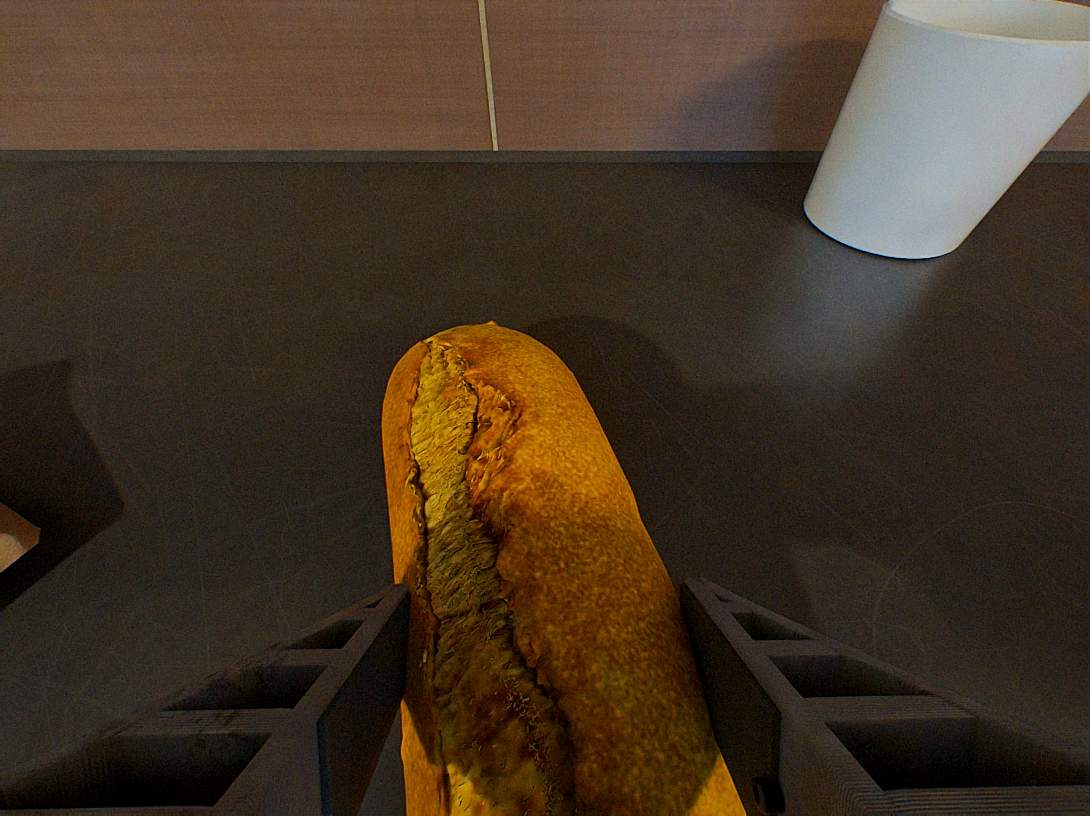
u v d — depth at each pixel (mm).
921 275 210
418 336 186
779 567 126
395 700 75
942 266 214
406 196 261
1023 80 157
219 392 168
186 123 279
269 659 62
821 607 119
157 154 292
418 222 242
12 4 235
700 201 254
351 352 180
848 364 174
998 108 165
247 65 254
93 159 293
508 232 236
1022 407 160
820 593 121
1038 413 159
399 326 190
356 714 60
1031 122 167
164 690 108
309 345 183
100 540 132
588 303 199
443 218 245
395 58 250
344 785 56
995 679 109
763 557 127
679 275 211
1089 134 274
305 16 237
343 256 223
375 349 181
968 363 174
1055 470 144
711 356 178
